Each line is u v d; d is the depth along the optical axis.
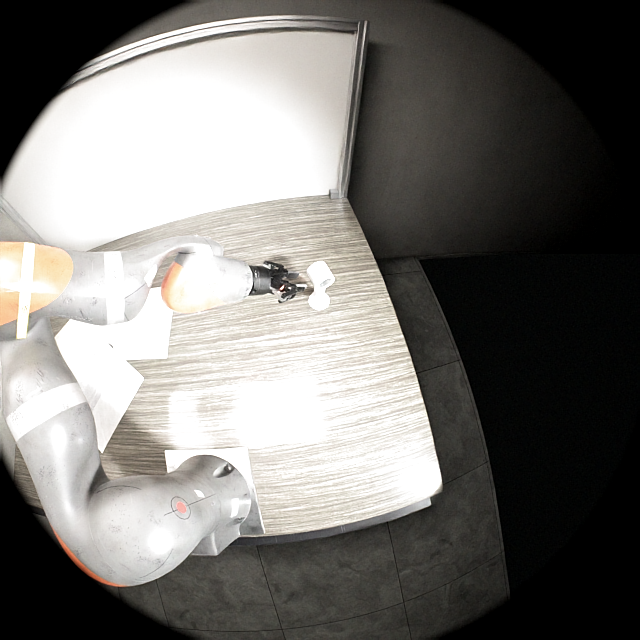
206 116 0.641
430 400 1.475
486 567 0.865
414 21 0.461
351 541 1.056
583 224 1.812
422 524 1.089
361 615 0.776
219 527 0.401
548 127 0.828
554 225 1.807
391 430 0.657
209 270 0.458
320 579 0.922
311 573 0.943
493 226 1.768
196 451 0.594
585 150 0.915
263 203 1.079
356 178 1.246
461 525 1.056
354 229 1.010
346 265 0.917
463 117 0.879
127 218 0.914
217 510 0.386
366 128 0.961
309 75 0.581
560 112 0.712
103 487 0.212
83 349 0.712
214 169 0.863
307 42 0.464
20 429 0.141
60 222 0.739
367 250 0.957
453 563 0.921
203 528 0.272
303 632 0.709
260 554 0.993
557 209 1.569
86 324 0.764
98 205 0.779
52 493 0.145
